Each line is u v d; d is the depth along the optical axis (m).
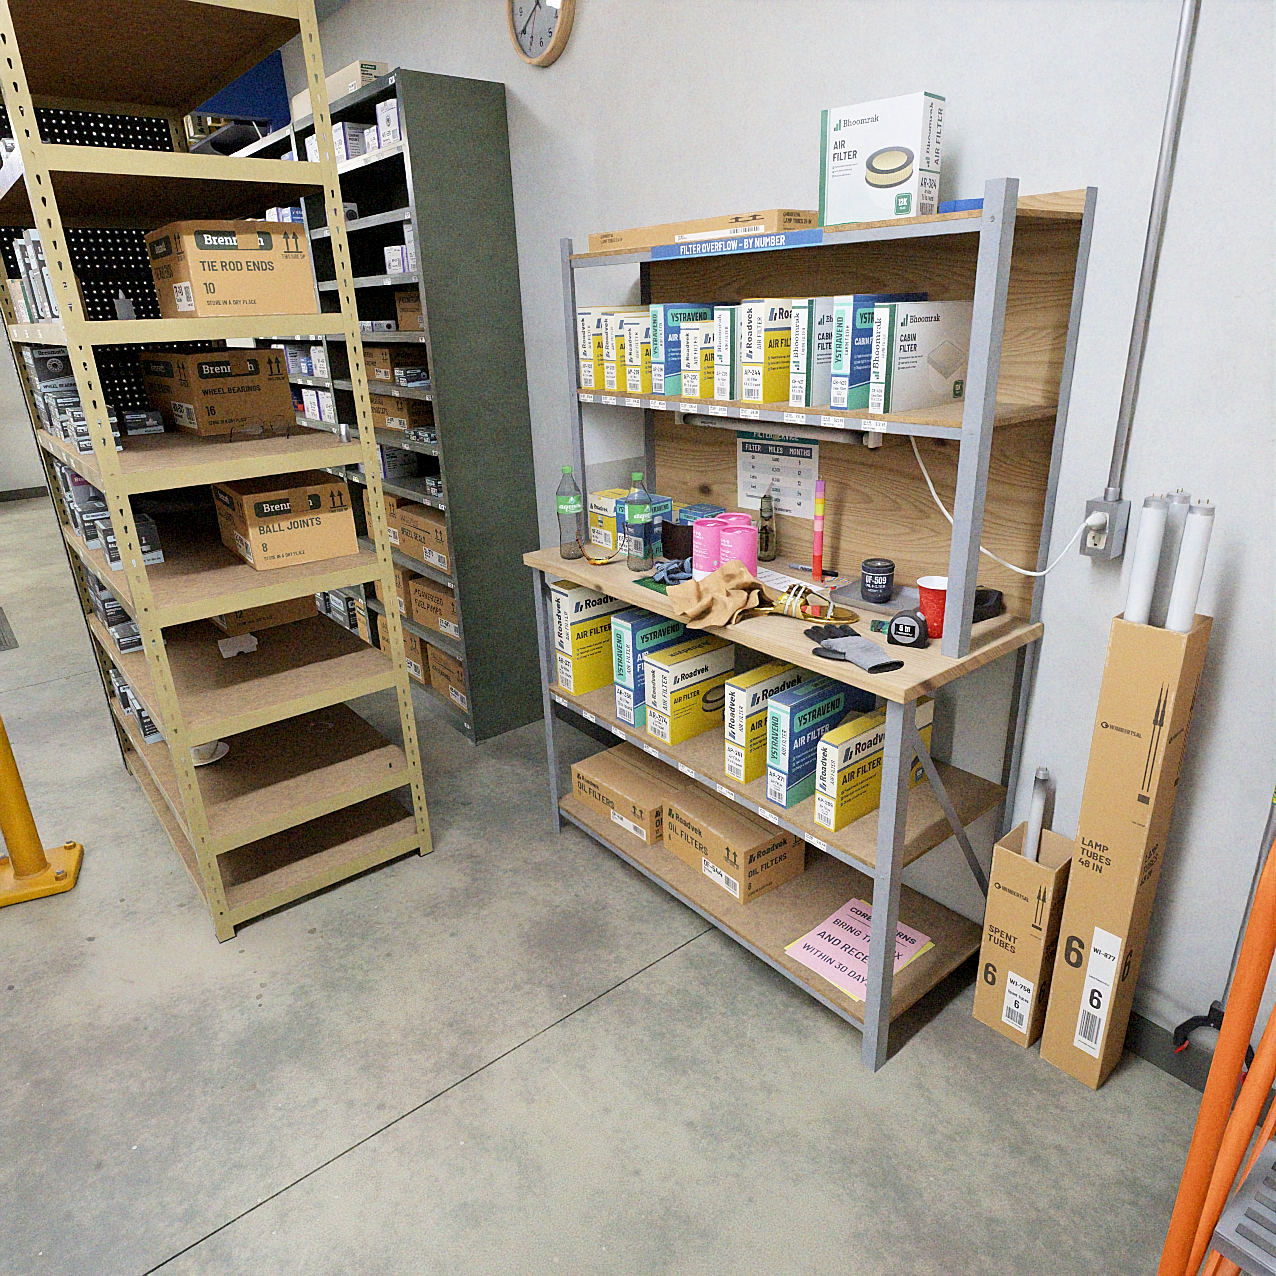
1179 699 1.481
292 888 2.378
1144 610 1.477
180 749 2.094
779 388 1.860
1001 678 1.889
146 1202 1.618
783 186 2.013
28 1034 2.011
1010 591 1.815
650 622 2.210
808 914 2.150
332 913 2.383
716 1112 1.759
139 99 2.640
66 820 2.874
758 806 1.923
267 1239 1.546
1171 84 1.365
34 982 2.170
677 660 2.128
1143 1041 1.837
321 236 3.229
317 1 3.385
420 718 3.510
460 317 2.827
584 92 2.456
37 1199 1.631
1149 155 1.436
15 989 2.149
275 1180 1.651
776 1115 1.748
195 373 2.383
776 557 2.291
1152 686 1.487
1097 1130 1.694
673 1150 1.683
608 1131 1.726
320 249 3.360
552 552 2.410
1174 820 1.675
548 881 2.485
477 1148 1.701
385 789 2.484
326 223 3.350
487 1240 1.532
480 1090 1.827
